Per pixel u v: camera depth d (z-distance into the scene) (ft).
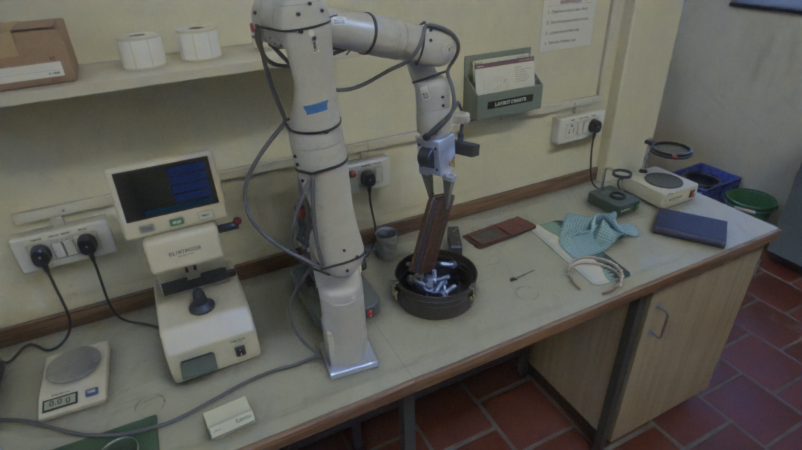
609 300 4.238
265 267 4.700
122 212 3.100
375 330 4.013
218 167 4.131
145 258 4.196
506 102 4.838
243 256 4.598
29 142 3.457
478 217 5.522
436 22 4.414
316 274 3.373
